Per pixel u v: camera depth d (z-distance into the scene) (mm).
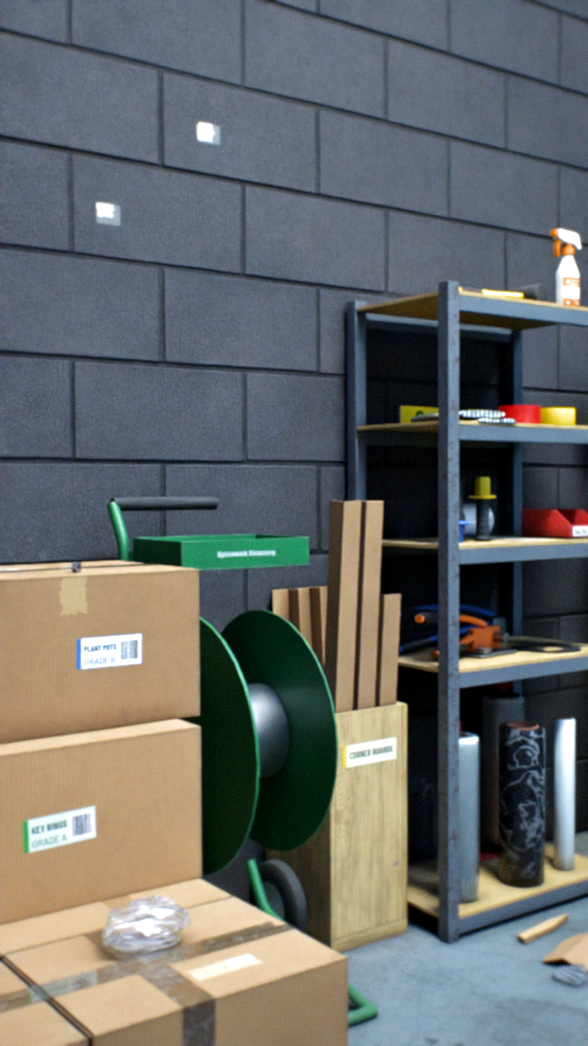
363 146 2963
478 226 3217
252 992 1517
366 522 2610
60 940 1679
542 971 2510
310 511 2887
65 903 1790
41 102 2446
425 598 3122
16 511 2431
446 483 2636
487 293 2793
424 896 2805
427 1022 2273
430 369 3116
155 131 2608
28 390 2441
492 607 3275
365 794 2646
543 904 2851
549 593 3414
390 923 2699
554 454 3414
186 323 2665
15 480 2429
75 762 1795
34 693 1826
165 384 2636
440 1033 2227
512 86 3281
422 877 2941
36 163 2441
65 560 2498
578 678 3499
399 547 3013
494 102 3238
